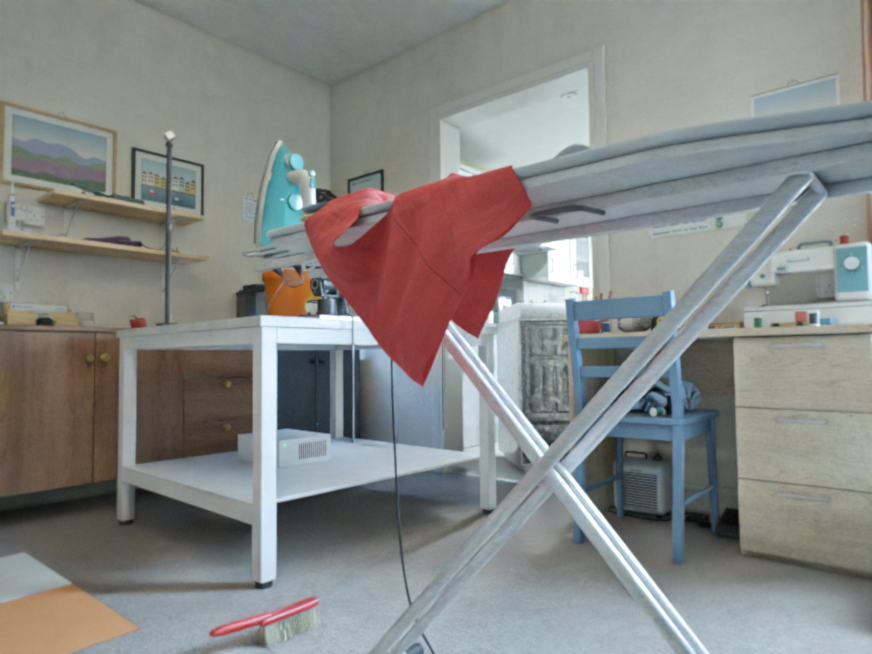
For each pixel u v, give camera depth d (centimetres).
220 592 168.4
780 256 214.8
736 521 215.8
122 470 238.4
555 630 142.9
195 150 338.0
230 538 219.5
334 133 410.4
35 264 276.5
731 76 245.1
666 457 257.6
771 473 189.4
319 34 349.4
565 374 345.7
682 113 257.6
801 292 226.6
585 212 82.3
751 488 192.9
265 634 137.9
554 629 143.4
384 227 92.2
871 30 206.6
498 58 322.0
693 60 255.2
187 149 334.5
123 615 153.8
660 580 174.1
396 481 136.6
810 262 208.7
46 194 269.3
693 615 150.4
